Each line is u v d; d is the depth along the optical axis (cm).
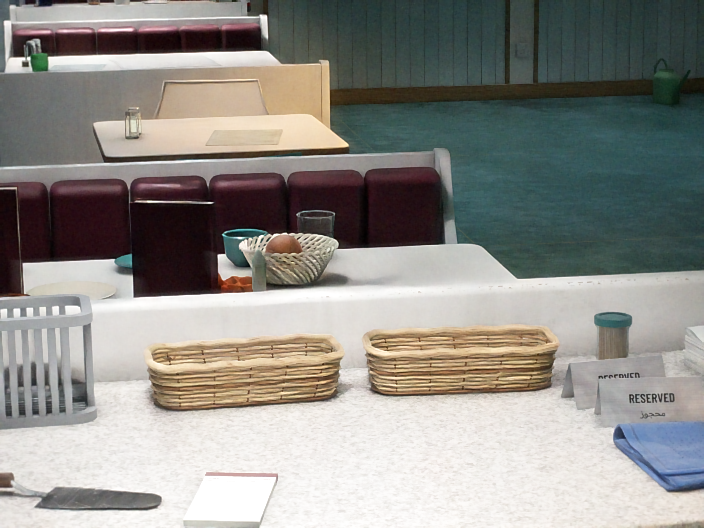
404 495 185.3
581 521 177.5
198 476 191.8
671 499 183.3
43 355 225.4
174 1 1049.9
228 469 193.9
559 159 936.0
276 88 638.2
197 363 212.9
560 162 926.8
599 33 1170.4
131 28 815.0
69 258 424.3
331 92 1150.2
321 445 201.5
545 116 1091.5
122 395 221.2
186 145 518.2
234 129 548.0
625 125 1051.4
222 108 621.9
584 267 689.5
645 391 207.7
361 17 1143.5
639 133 1020.5
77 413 210.2
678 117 1081.0
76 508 182.7
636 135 1013.3
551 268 688.5
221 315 227.9
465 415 211.7
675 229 757.6
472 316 233.3
